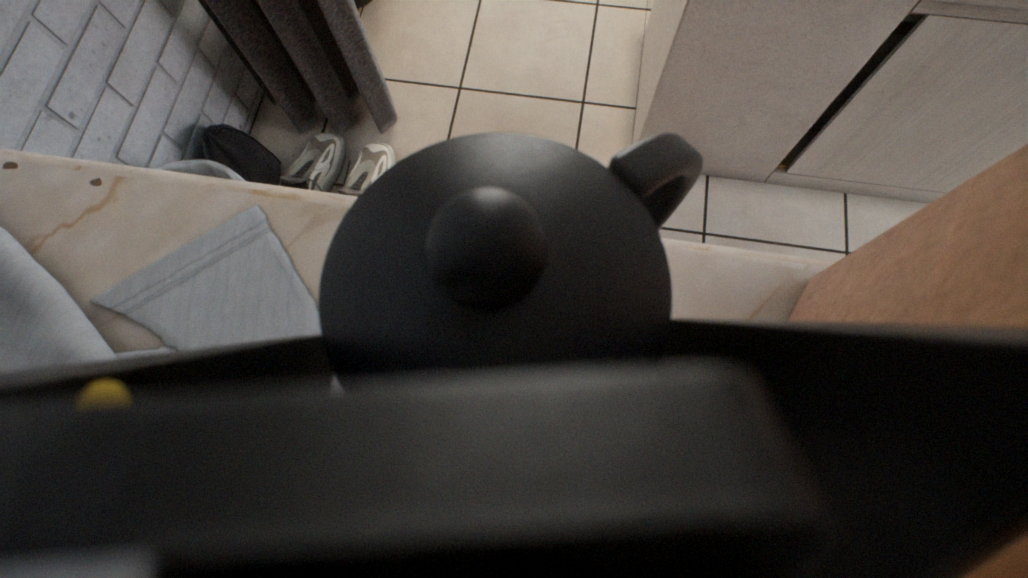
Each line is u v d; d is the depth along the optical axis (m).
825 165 1.175
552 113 1.360
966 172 1.120
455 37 1.444
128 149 1.003
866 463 0.055
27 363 0.251
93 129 0.925
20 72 0.791
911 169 1.140
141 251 0.281
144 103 1.024
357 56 1.103
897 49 0.854
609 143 1.328
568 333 0.102
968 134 1.011
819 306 0.234
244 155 1.164
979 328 0.054
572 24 1.446
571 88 1.382
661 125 1.134
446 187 0.112
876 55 1.098
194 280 0.273
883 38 0.838
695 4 0.834
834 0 0.789
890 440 0.051
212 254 0.277
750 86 0.983
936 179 1.159
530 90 1.384
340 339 0.110
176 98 1.111
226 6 0.988
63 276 0.278
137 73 0.998
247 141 1.178
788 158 1.300
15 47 0.783
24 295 0.262
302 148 1.350
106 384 0.051
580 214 0.110
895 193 1.233
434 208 0.110
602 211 0.113
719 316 0.261
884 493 0.052
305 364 0.105
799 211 1.256
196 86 1.157
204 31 1.162
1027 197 0.139
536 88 1.385
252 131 1.370
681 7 0.873
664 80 1.004
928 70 0.883
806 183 1.253
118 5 0.938
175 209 0.289
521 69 1.405
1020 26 0.780
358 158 1.254
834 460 0.060
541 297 0.102
